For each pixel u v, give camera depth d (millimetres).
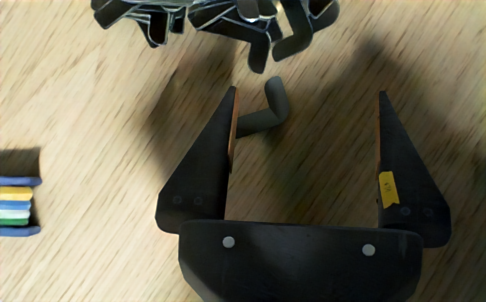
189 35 479
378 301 333
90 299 473
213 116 406
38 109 477
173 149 476
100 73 478
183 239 357
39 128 477
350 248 345
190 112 477
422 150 476
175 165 476
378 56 478
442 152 476
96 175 476
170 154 476
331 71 478
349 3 479
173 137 477
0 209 449
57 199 475
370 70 478
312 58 478
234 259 346
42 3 480
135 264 474
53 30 479
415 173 374
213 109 477
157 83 478
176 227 386
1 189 450
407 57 478
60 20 479
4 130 477
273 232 352
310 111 477
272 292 336
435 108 477
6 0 480
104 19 462
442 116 477
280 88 474
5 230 447
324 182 475
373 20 479
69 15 479
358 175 476
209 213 370
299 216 475
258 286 338
